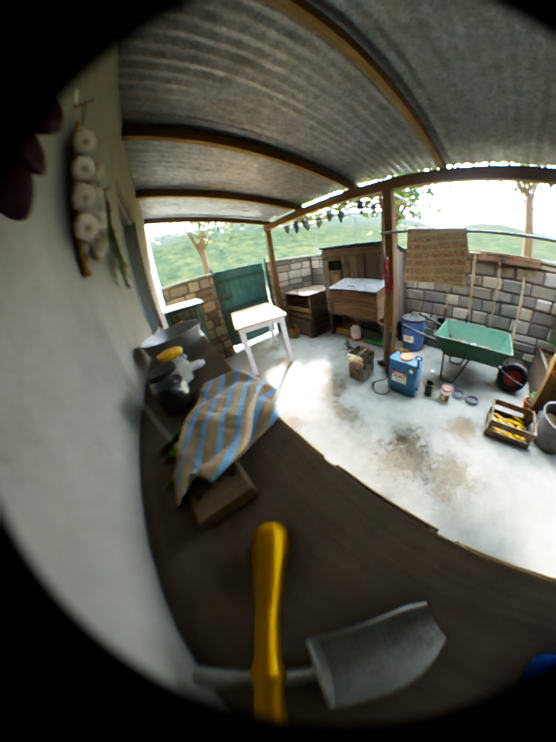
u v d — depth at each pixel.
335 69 0.336
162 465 0.178
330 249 2.871
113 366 0.221
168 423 0.251
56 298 0.085
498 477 0.992
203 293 2.529
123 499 0.097
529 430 1.244
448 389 1.723
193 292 2.418
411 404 1.845
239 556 0.104
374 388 2.133
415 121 0.593
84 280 0.160
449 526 0.807
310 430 1.672
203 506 0.128
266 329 3.760
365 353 2.366
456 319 2.433
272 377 2.486
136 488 0.131
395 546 0.114
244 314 2.739
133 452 0.172
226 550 0.106
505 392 1.745
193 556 0.092
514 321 1.862
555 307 1.424
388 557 0.106
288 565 0.102
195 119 0.469
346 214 2.708
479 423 1.477
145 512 0.114
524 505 0.739
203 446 0.194
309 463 0.202
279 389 2.247
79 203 0.090
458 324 2.196
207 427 0.221
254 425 0.244
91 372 0.144
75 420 0.083
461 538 0.717
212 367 0.421
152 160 0.632
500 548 0.574
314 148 1.006
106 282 0.264
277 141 0.883
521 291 1.629
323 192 1.886
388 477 1.204
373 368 2.341
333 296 2.653
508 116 0.372
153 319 1.035
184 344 0.439
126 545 0.059
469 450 1.265
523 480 0.894
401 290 2.644
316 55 0.255
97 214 0.143
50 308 0.073
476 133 0.606
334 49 0.228
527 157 0.601
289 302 3.739
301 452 0.216
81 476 0.060
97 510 0.056
